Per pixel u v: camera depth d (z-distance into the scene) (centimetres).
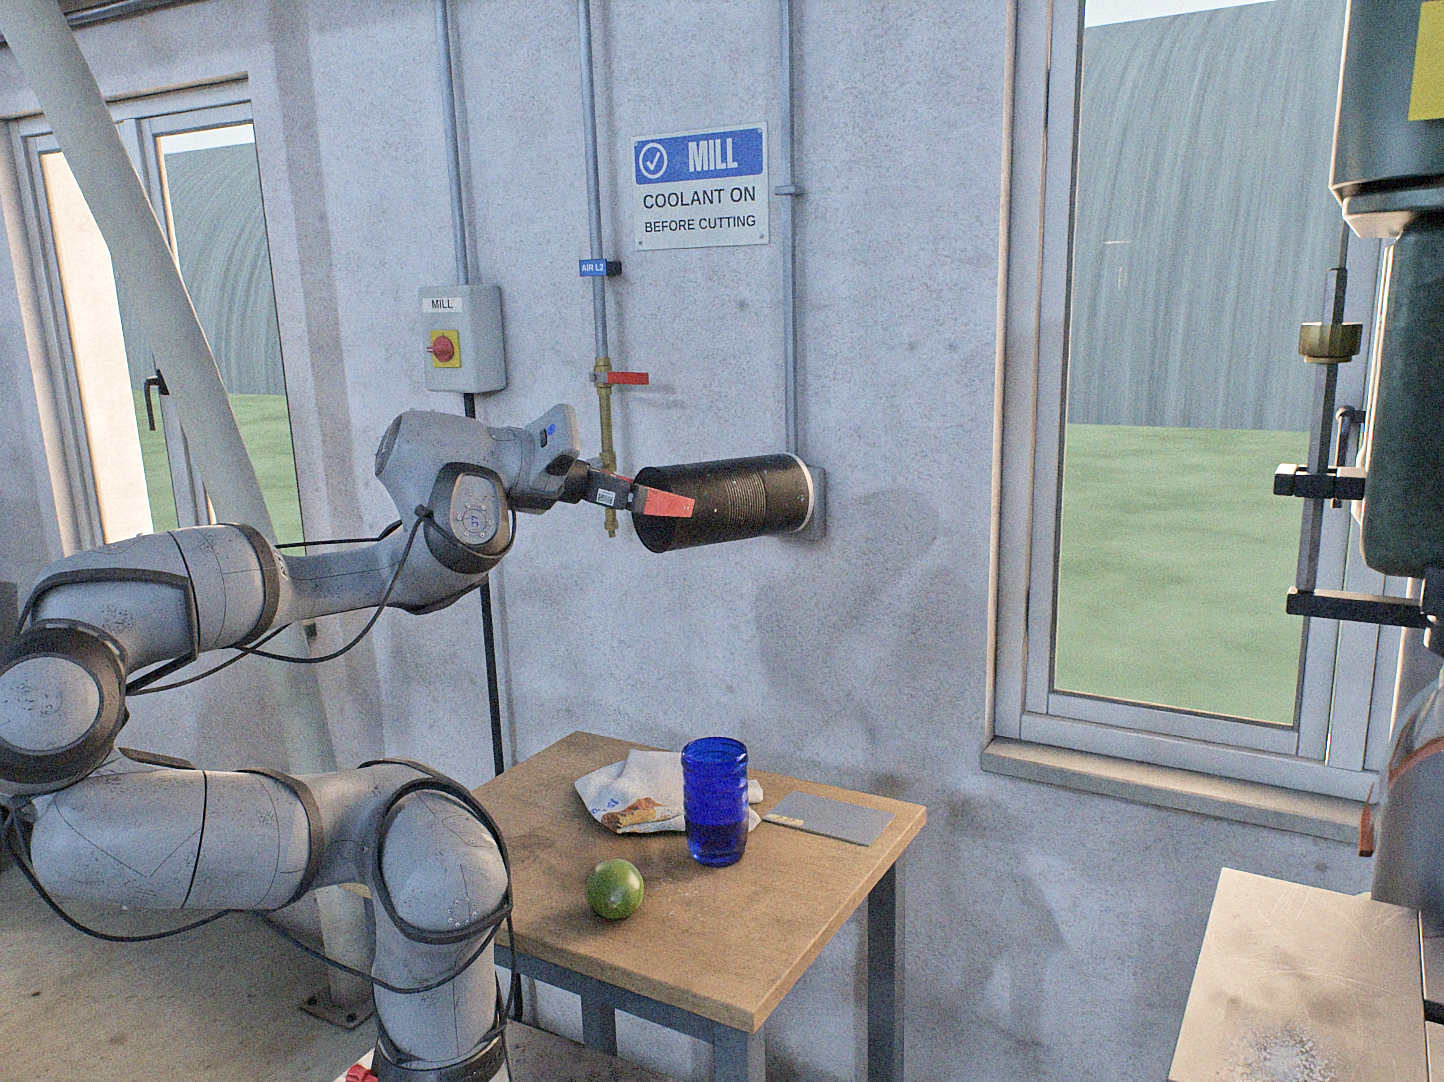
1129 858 155.3
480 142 185.5
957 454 155.2
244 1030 228.3
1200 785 148.4
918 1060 180.9
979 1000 172.6
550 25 173.7
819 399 164.1
